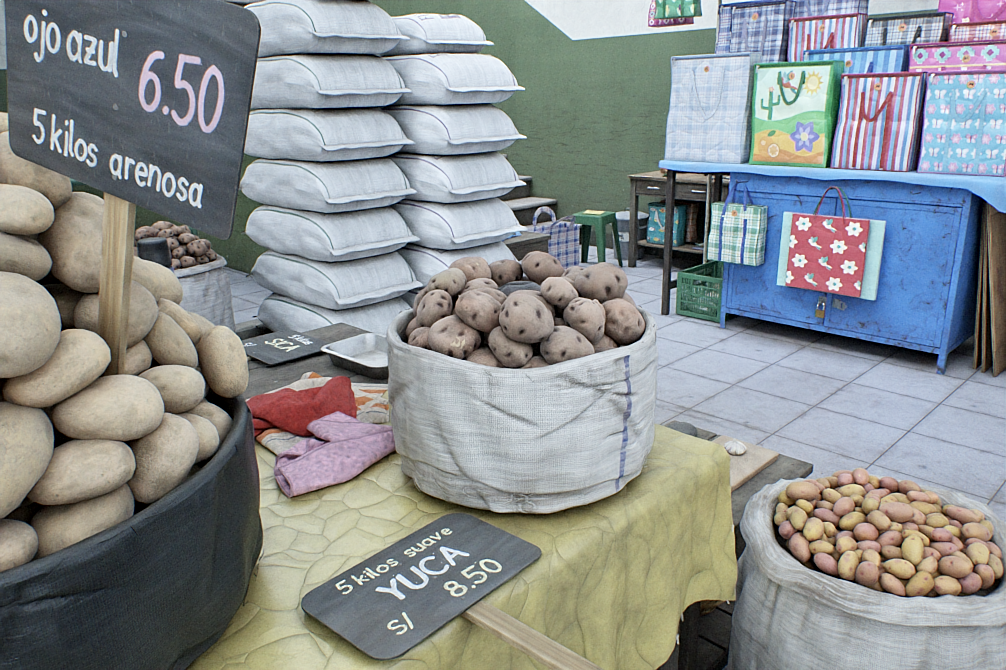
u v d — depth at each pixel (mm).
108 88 643
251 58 586
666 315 4903
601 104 6719
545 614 986
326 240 3618
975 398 3499
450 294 1164
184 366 824
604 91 6665
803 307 4230
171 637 749
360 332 1978
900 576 1211
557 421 1012
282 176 3703
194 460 774
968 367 3881
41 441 648
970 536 1292
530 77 7221
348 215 3740
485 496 1072
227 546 817
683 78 4413
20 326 610
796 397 3560
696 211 6110
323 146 3458
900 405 3443
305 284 3806
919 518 1341
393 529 1072
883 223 3755
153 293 869
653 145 6441
